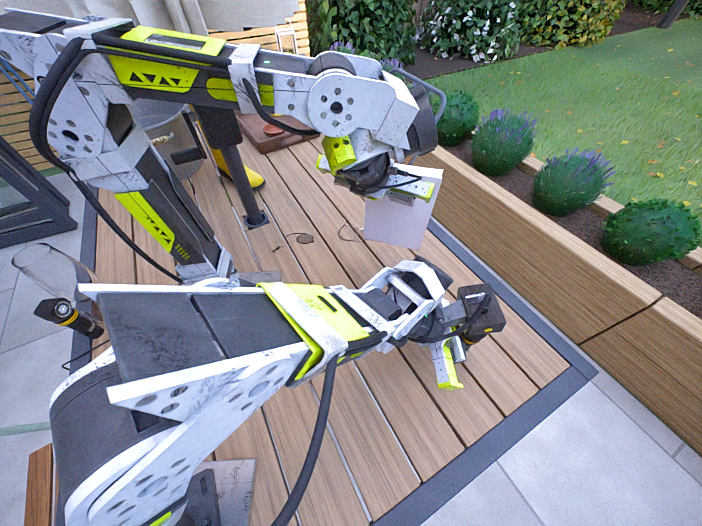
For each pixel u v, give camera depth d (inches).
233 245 28.05
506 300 23.67
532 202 55.16
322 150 39.70
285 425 17.92
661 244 39.47
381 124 10.36
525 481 38.45
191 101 9.11
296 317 6.91
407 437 17.44
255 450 17.07
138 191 11.64
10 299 58.15
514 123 53.72
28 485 24.78
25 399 45.75
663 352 39.10
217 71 8.23
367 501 15.53
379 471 16.38
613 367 46.33
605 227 45.96
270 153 39.30
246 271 25.93
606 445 41.00
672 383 39.63
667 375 39.86
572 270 45.98
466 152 67.38
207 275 16.77
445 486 15.90
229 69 8.26
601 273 42.20
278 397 18.99
